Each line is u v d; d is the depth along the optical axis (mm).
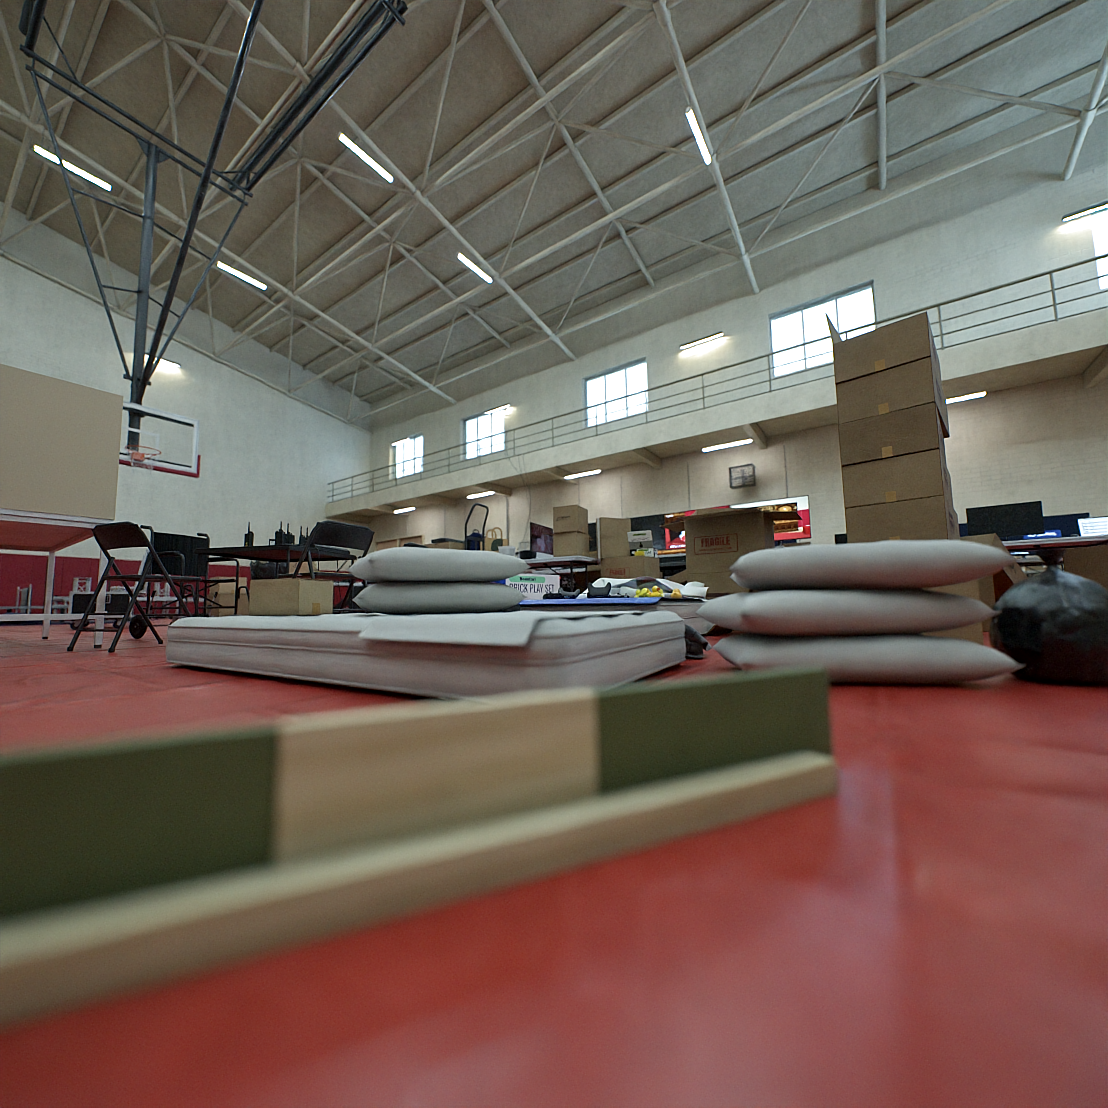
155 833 323
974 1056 234
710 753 531
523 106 10492
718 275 13766
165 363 16783
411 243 14210
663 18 7679
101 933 280
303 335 18789
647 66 9641
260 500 19088
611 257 14196
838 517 11614
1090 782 577
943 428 2983
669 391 14413
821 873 393
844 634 1291
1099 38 8762
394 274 15424
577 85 10041
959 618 1225
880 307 11396
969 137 10471
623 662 1218
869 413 2780
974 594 1782
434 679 1093
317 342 19160
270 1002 273
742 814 493
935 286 10805
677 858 420
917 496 2600
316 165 11728
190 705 1127
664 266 14378
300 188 12746
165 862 323
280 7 9147
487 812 419
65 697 1258
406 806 392
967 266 10498
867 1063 232
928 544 1227
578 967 296
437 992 278
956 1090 218
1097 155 9437
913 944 311
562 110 10310
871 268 11557
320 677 1337
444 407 20398
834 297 12134
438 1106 215
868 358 2791
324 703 1126
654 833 446
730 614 1361
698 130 8923
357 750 380
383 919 343
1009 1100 214
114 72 9809
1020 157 10105
